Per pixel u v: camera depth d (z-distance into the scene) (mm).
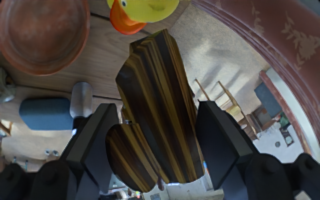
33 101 142
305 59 114
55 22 89
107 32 128
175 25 914
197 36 1048
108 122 52
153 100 54
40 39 93
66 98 173
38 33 87
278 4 129
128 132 51
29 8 61
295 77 176
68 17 93
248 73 1797
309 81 115
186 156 69
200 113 63
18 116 157
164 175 68
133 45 68
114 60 161
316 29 77
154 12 61
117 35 136
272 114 2014
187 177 74
